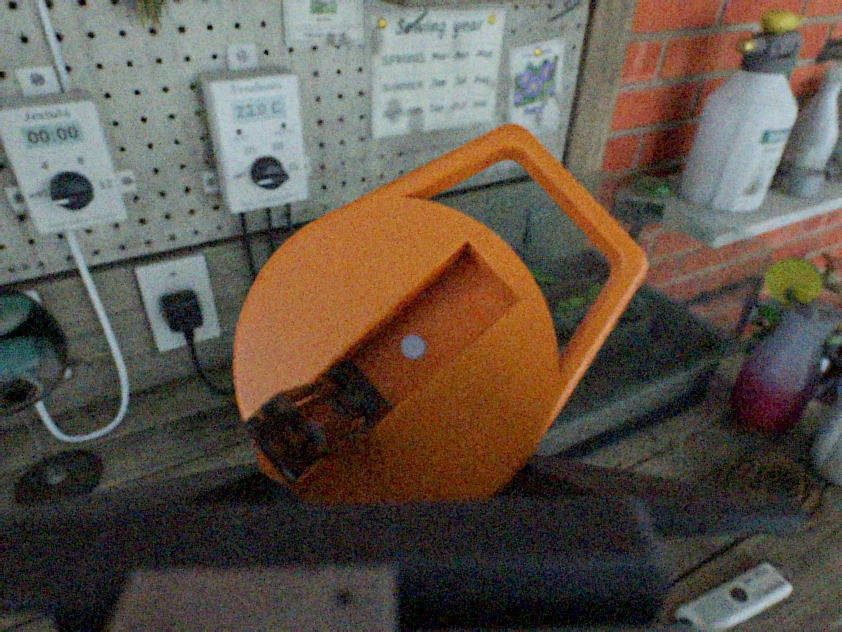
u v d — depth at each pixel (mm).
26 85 490
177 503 71
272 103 558
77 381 643
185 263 622
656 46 860
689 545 532
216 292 668
